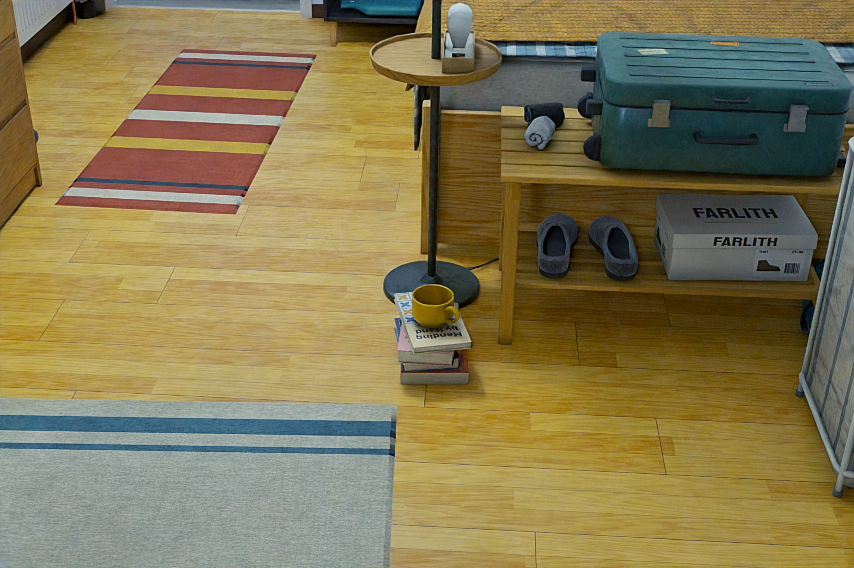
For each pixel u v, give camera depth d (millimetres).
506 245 2638
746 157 2505
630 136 2497
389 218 3346
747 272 2741
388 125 3955
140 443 2417
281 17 4996
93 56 4526
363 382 2629
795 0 3269
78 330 2803
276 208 3392
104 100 4121
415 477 2342
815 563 2144
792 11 3177
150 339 2772
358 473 2343
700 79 2460
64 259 3108
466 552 2156
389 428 2474
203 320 2850
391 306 2920
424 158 3018
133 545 2153
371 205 3418
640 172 2561
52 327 2813
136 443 2417
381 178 3582
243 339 2778
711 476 2357
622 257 2815
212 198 3432
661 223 2832
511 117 2833
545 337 2804
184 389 2596
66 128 3893
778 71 2511
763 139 2482
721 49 2628
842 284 2347
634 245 2779
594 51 2924
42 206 3382
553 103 2768
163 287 2986
